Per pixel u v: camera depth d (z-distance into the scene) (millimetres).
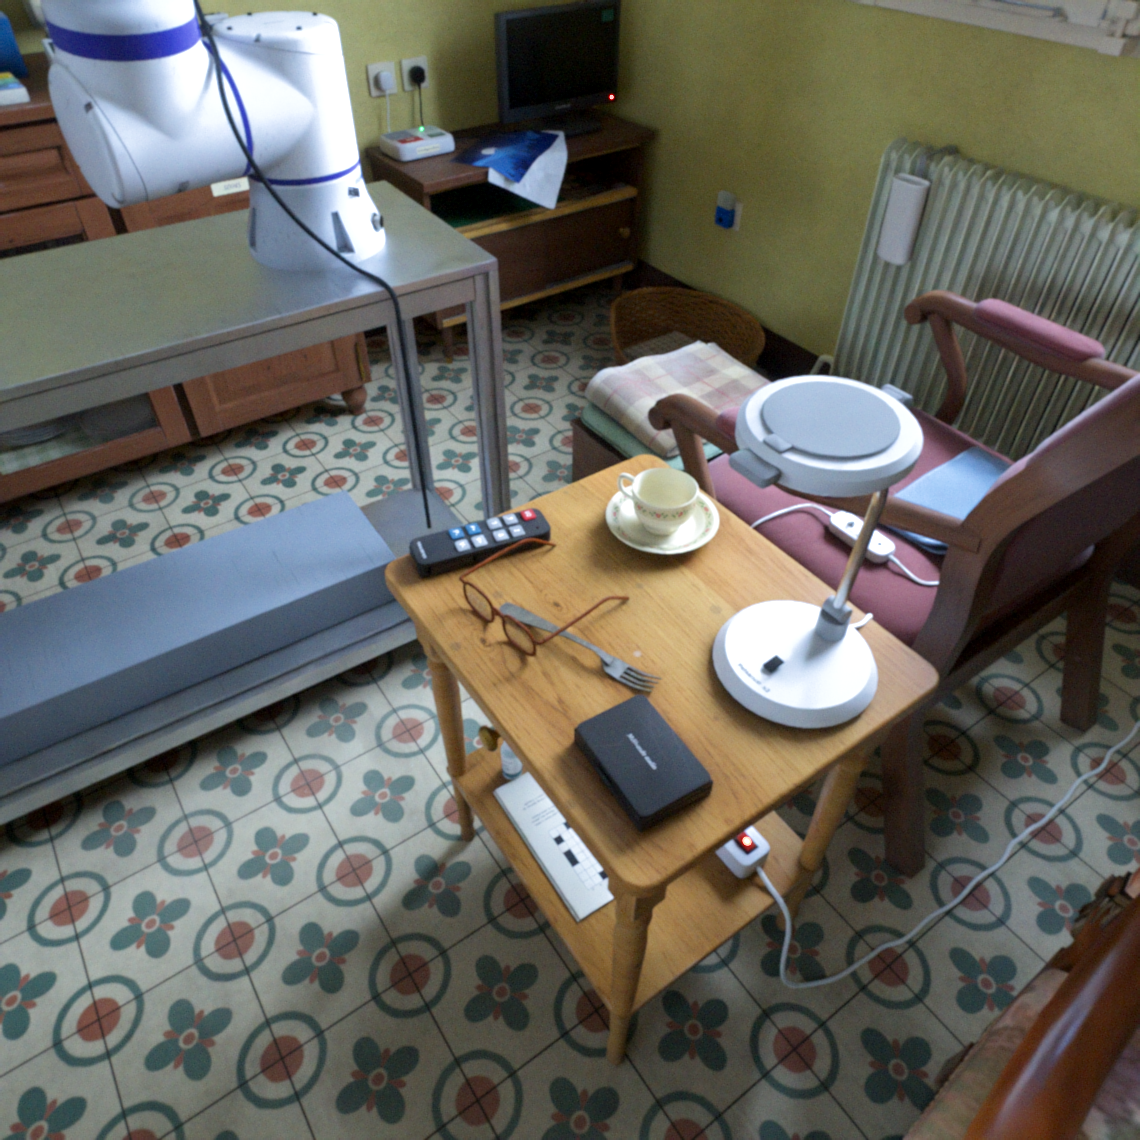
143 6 893
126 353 1019
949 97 1766
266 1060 1170
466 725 1585
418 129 2327
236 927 1306
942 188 1761
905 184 1747
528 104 2331
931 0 1709
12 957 1274
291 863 1384
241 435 2294
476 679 874
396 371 1683
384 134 2293
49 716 1340
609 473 1135
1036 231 1626
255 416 2141
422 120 2369
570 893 1127
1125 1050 667
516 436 2287
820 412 647
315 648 1529
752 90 2175
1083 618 1465
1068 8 1503
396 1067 1163
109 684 1367
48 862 1386
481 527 1019
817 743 815
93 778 1371
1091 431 825
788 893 1142
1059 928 1301
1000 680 1661
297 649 1527
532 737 821
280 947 1284
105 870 1376
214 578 1519
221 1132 1108
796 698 825
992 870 1365
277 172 1119
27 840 1415
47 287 1154
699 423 1236
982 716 1597
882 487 609
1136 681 1658
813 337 2331
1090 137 1578
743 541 1032
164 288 1151
